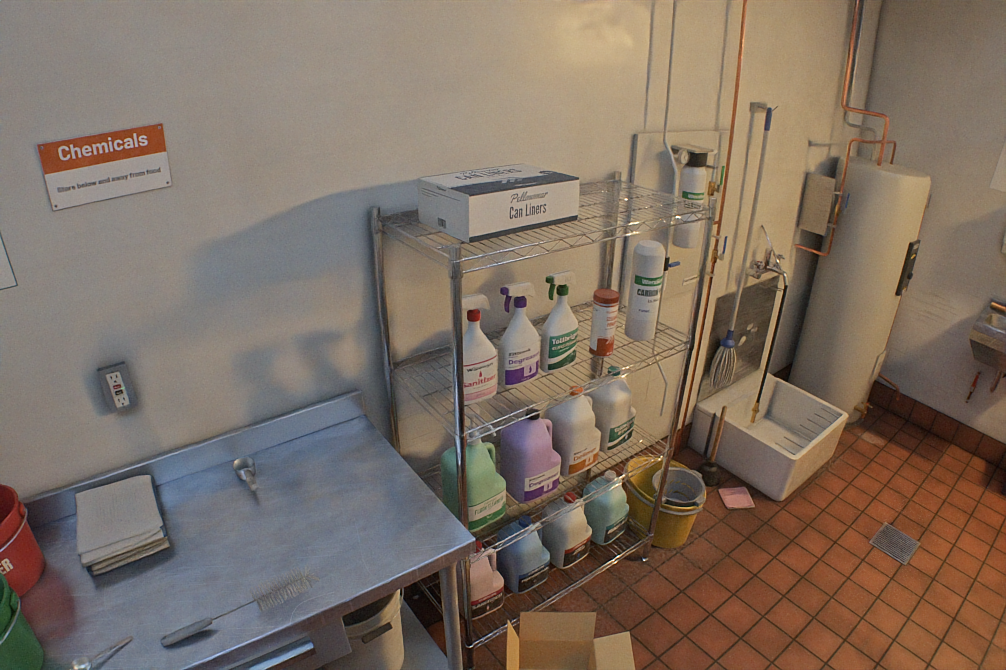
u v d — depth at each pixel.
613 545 2.392
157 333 1.231
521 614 1.743
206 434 1.403
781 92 2.326
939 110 2.566
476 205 1.224
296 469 1.438
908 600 2.025
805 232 2.947
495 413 2.024
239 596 1.072
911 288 2.983
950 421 2.944
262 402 1.471
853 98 2.772
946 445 2.945
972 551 2.224
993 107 2.351
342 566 1.167
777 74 2.259
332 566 1.165
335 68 1.241
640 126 1.895
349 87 1.281
